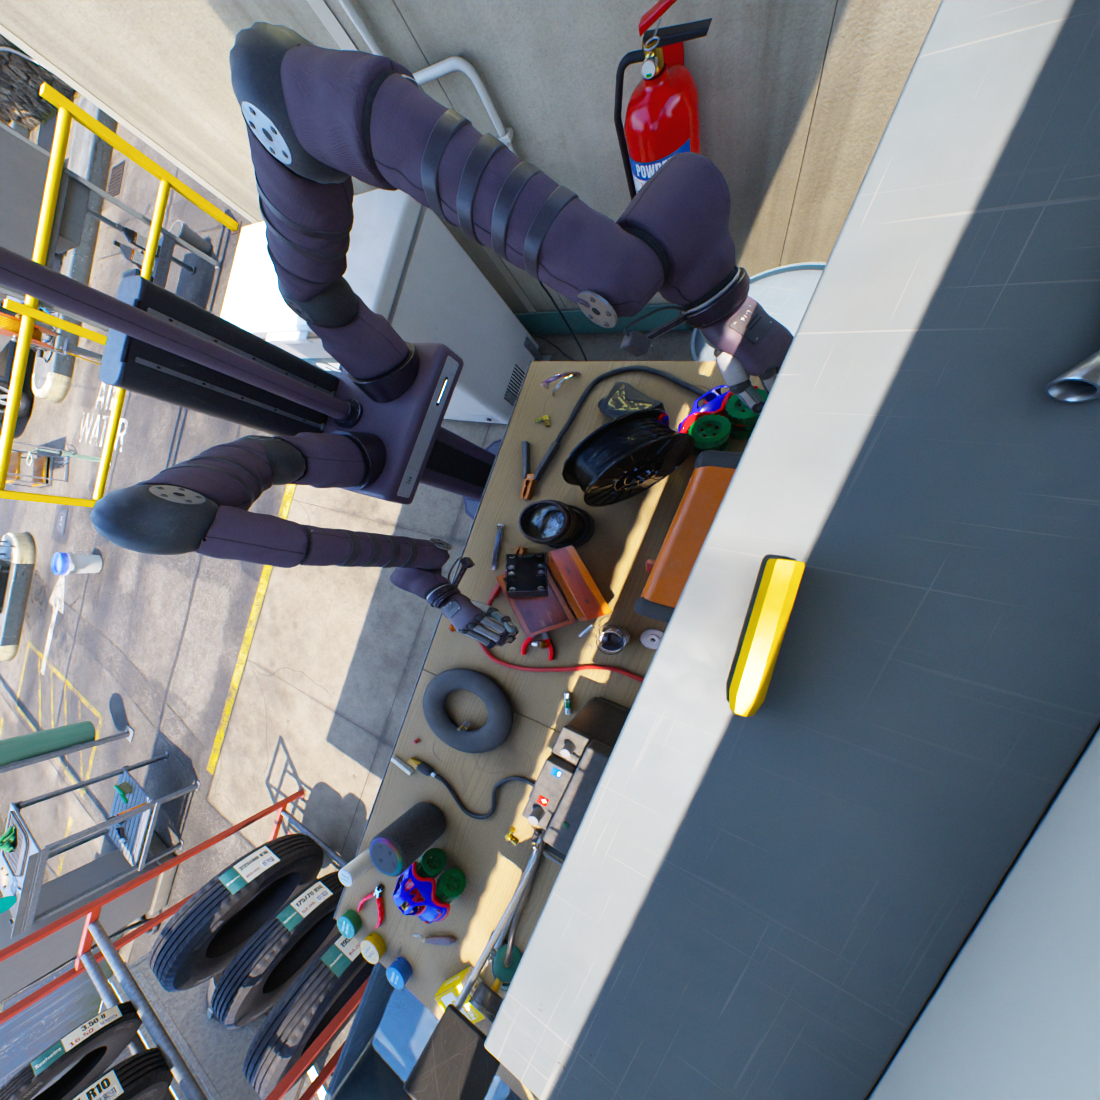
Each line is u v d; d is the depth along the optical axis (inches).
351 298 24.51
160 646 128.02
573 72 29.92
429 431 31.36
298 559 17.80
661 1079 6.67
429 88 33.29
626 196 39.42
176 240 111.11
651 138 28.92
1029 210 5.14
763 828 6.17
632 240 11.38
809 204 36.18
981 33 5.42
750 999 6.16
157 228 103.73
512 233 11.86
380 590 85.07
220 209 122.11
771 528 6.29
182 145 45.20
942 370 5.46
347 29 30.31
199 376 26.21
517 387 67.39
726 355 15.36
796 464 6.17
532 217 11.36
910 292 5.64
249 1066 53.18
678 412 25.10
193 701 117.56
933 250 5.55
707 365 24.45
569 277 12.23
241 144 43.27
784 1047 5.94
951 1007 4.99
